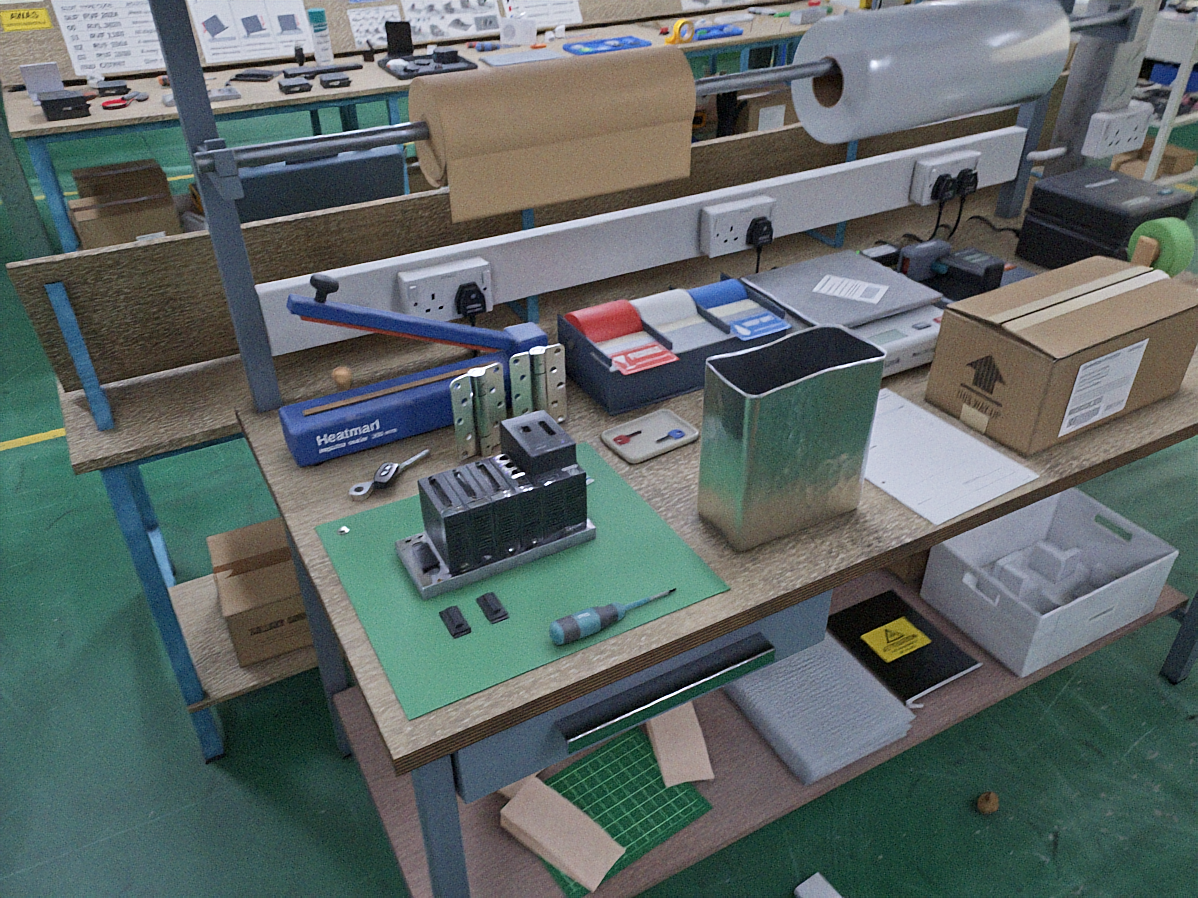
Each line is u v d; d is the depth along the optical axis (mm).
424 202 1687
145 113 3242
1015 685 1921
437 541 1203
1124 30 1879
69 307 1499
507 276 1649
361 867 1826
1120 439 1461
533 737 1126
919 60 1569
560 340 1633
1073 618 1911
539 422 1263
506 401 1526
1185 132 5626
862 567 1240
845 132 1611
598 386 1548
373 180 1891
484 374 1368
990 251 2063
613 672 1093
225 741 2073
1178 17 4236
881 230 2332
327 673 1890
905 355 1590
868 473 1390
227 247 1394
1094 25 1842
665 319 1615
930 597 2104
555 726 1136
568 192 1405
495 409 1426
